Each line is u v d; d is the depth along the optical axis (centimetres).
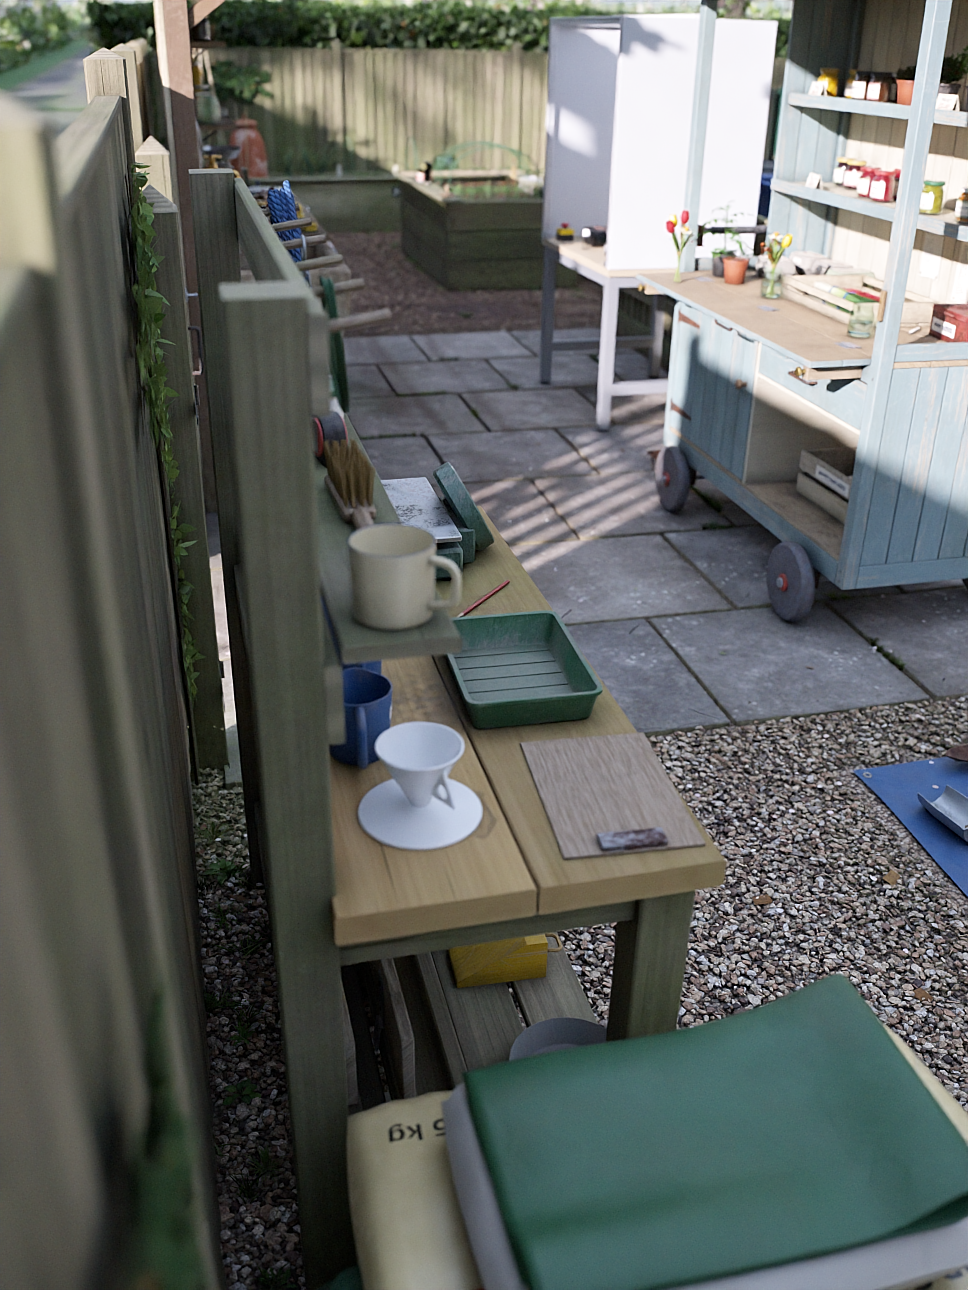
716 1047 125.0
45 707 52.4
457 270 823.7
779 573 366.9
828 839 268.3
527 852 136.2
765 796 283.6
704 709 319.6
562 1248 102.2
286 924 128.6
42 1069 39.8
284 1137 193.7
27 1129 37.6
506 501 457.7
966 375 322.1
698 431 431.3
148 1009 80.4
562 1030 181.0
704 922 242.7
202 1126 148.1
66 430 61.7
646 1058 124.2
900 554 344.3
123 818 73.1
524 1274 102.1
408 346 680.2
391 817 140.2
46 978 41.0
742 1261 102.8
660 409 574.8
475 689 169.0
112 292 130.8
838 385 334.9
